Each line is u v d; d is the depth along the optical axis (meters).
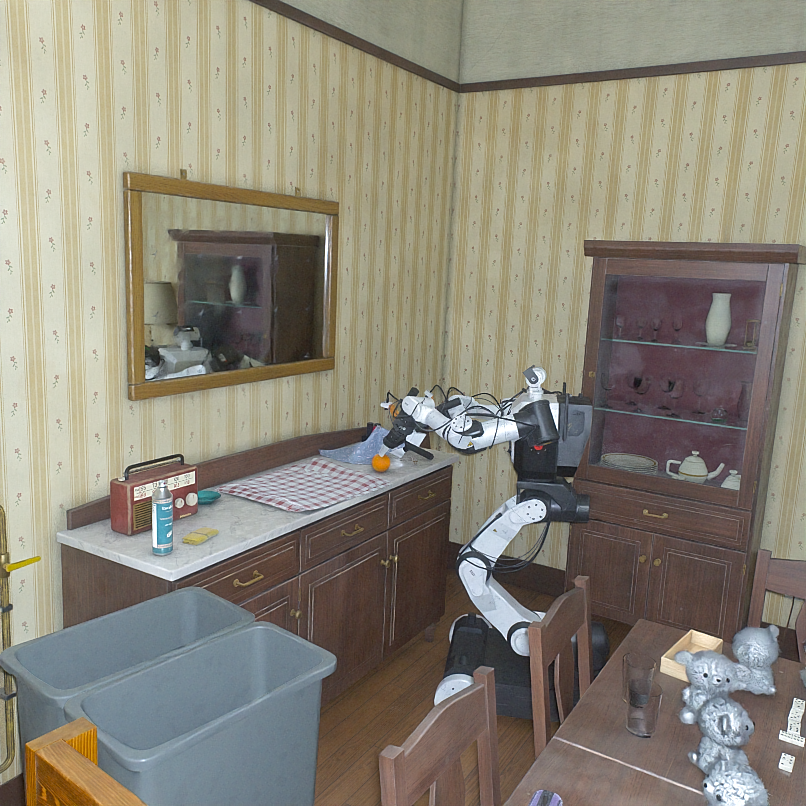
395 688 3.242
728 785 1.344
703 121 3.515
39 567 2.355
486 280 4.172
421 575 3.361
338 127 3.293
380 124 3.550
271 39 2.890
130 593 2.227
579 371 3.967
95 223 2.359
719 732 1.539
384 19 3.473
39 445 2.299
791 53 3.296
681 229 3.622
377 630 3.115
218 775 1.524
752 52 3.383
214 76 2.681
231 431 2.982
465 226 4.195
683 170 3.585
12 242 2.149
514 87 3.940
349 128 3.358
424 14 3.742
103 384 2.459
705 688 1.757
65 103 2.229
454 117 4.113
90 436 2.444
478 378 4.274
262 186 2.949
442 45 3.918
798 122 3.325
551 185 3.917
